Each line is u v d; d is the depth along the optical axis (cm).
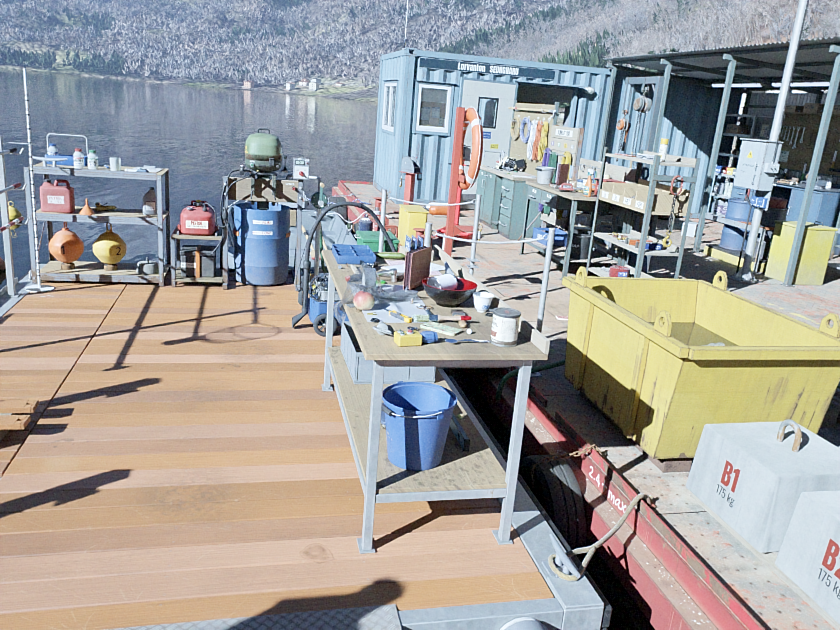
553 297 669.3
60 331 474.5
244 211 603.9
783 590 268.8
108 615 228.3
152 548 263.1
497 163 1066.9
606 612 252.5
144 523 276.7
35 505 282.7
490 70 1163.9
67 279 580.9
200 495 298.4
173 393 393.9
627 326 365.7
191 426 357.8
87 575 245.6
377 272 339.3
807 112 1104.1
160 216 582.0
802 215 782.7
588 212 1273.6
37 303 527.8
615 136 1247.7
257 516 287.0
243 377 423.8
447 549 275.7
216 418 368.6
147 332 486.2
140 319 511.2
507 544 282.1
